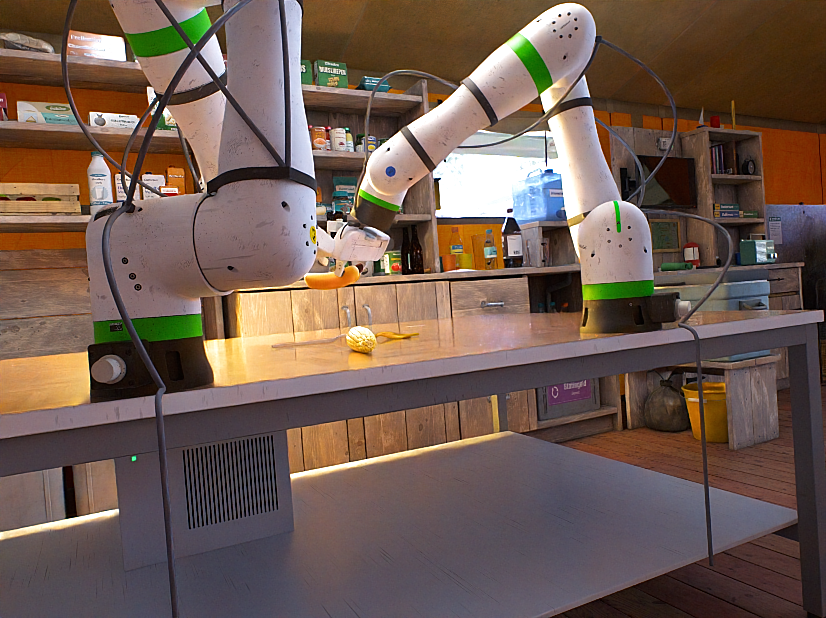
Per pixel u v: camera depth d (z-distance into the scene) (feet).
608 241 3.804
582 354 3.488
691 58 12.554
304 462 8.024
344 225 4.505
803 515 4.604
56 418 2.321
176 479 4.736
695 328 3.912
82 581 4.451
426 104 9.899
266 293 7.824
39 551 5.096
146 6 2.795
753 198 14.450
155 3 2.794
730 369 9.071
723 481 7.833
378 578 4.156
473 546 4.564
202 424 2.588
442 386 3.113
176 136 8.121
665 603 5.006
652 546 4.342
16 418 2.264
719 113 15.102
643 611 4.909
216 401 2.584
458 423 9.142
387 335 4.762
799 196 16.629
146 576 4.457
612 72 12.377
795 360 4.571
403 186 4.184
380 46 10.125
